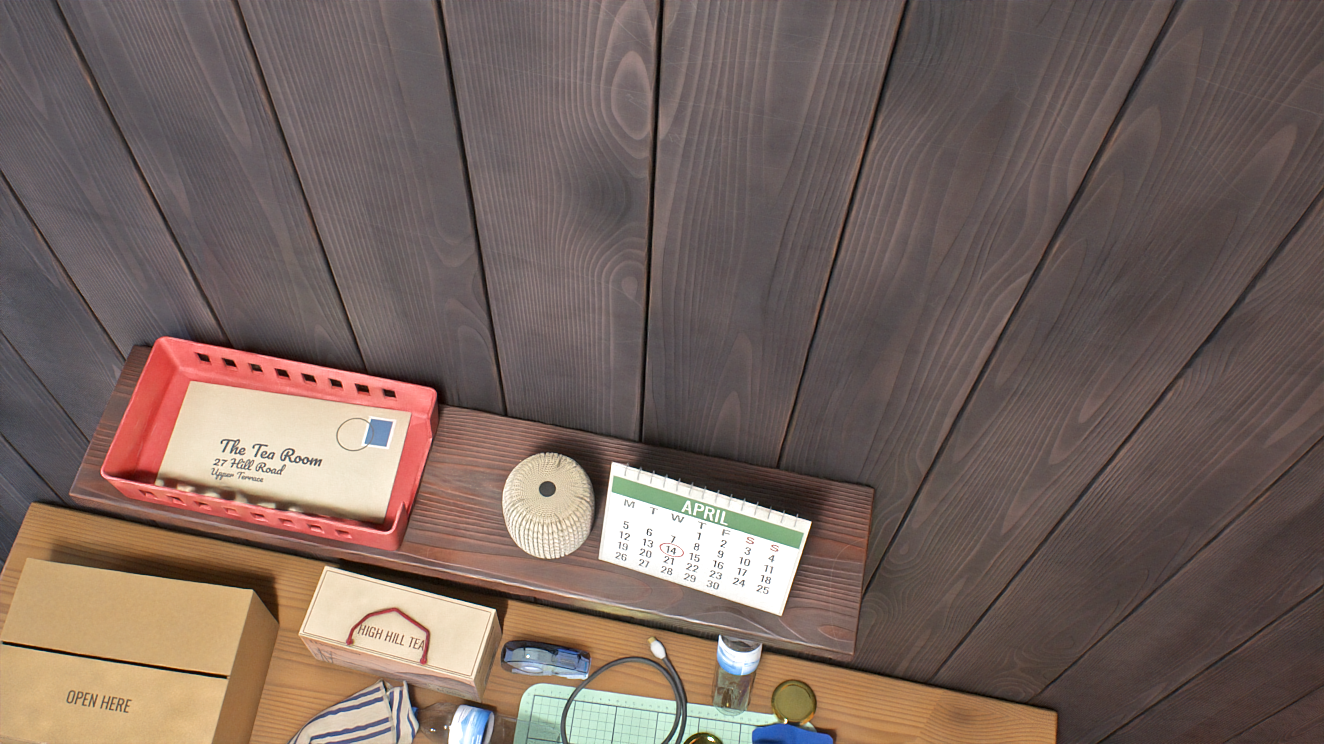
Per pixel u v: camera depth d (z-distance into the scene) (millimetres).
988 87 680
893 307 879
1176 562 1141
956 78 679
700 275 890
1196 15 609
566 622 1594
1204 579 1162
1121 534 1114
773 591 1044
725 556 1032
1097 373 900
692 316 940
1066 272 806
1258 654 1292
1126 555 1149
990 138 714
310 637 1476
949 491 1109
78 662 1421
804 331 927
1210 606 1212
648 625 1607
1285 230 729
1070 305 836
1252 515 1037
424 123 804
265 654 1539
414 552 1082
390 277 980
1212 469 984
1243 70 632
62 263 1069
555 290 948
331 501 1095
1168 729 1557
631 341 992
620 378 1049
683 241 858
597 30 702
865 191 776
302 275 1006
